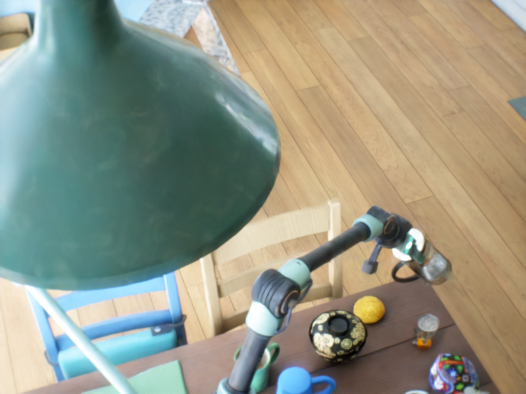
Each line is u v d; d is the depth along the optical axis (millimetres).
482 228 3159
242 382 1356
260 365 1815
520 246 3083
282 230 2004
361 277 2994
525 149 3497
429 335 1885
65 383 1808
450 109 3711
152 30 795
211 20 3033
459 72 3925
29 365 2733
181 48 803
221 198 755
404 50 4069
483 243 3101
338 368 1826
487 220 3190
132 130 719
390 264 3036
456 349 1853
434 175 3388
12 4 4008
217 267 3047
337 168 3432
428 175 3389
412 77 3898
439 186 3339
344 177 3390
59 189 707
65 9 693
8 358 2755
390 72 3930
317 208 1999
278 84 3875
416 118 3666
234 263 3060
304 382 1675
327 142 3556
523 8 4056
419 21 4270
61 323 1485
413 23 4257
